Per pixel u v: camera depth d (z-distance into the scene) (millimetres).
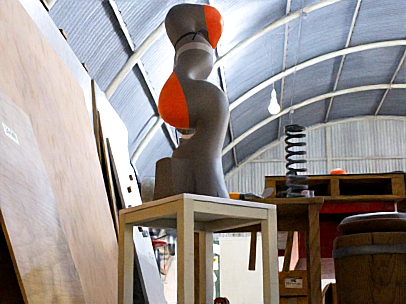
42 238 2043
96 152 3728
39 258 1935
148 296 4000
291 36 12514
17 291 1885
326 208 3818
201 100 2623
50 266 2019
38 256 1932
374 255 3057
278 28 11908
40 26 3154
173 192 2504
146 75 9563
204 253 2805
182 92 2634
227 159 17377
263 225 2571
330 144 18424
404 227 3118
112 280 3246
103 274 3077
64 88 3302
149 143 11806
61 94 3193
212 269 2805
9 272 1861
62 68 3385
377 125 18439
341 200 3793
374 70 15454
